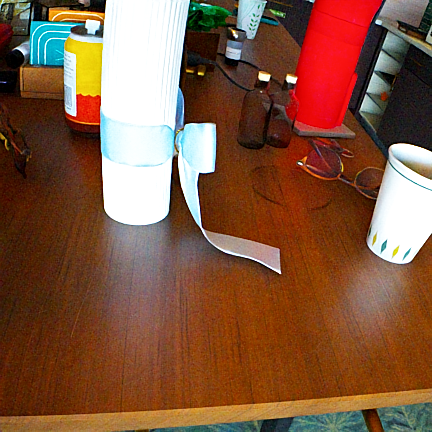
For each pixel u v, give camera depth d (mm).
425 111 2608
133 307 286
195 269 336
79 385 231
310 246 417
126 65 252
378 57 3255
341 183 548
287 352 309
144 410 236
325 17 532
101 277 294
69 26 415
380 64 3304
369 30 593
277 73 850
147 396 243
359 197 536
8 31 528
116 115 277
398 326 376
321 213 472
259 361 293
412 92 2749
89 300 276
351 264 420
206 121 550
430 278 454
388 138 3062
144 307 290
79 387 230
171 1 235
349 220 483
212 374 272
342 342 336
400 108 2898
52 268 282
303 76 596
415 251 449
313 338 328
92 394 230
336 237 446
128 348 261
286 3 2768
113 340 261
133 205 333
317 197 497
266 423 634
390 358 343
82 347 249
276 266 366
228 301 324
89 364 243
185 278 325
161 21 240
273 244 398
